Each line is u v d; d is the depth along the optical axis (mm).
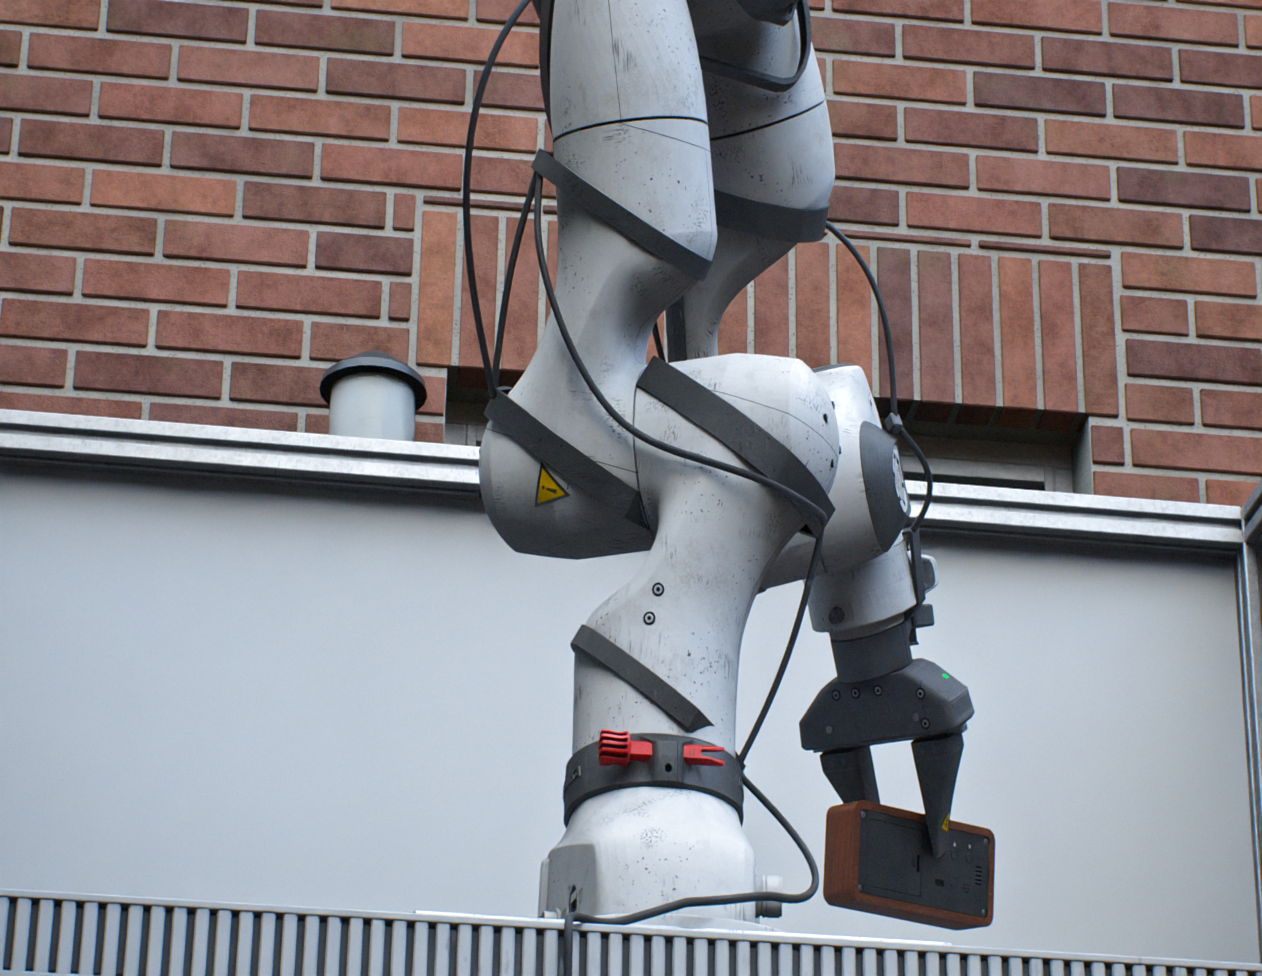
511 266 1933
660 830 1721
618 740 1786
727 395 1879
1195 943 3066
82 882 2930
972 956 1629
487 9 4215
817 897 3028
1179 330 4162
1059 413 4096
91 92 4091
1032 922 3050
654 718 1815
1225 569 3229
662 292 1919
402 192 4098
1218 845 3110
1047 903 3060
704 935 1611
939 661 3143
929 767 2254
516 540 1940
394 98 4149
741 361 1900
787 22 2030
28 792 2956
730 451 1867
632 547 1927
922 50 4279
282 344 3985
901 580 2245
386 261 4049
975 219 4188
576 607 3109
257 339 3983
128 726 2995
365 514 3115
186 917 1578
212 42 4148
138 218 4027
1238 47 4355
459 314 4039
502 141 4141
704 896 1668
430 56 4176
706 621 1849
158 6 4153
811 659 3124
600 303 1898
